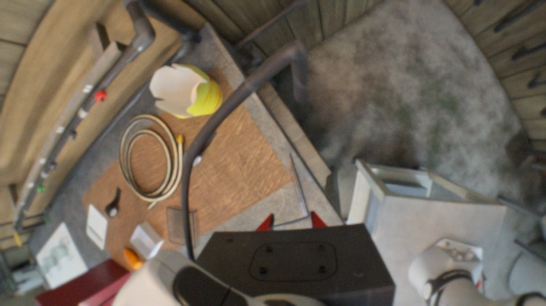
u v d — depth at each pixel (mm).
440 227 504
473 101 1149
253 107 570
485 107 1131
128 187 651
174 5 464
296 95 73
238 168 576
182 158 596
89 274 550
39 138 464
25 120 380
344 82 1306
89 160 694
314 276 128
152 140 629
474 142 1146
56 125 365
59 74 379
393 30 1249
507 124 1094
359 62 1289
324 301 109
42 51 303
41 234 816
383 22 1260
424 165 1211
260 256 155
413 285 503
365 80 1283
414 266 501
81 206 712
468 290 318
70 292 439
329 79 1322
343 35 1307
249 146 571
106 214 627
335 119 1315
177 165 599
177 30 505
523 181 1055
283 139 543
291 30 993
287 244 168
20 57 283
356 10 1177
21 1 211
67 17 296
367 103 1280
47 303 352
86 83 342
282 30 937
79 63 403
